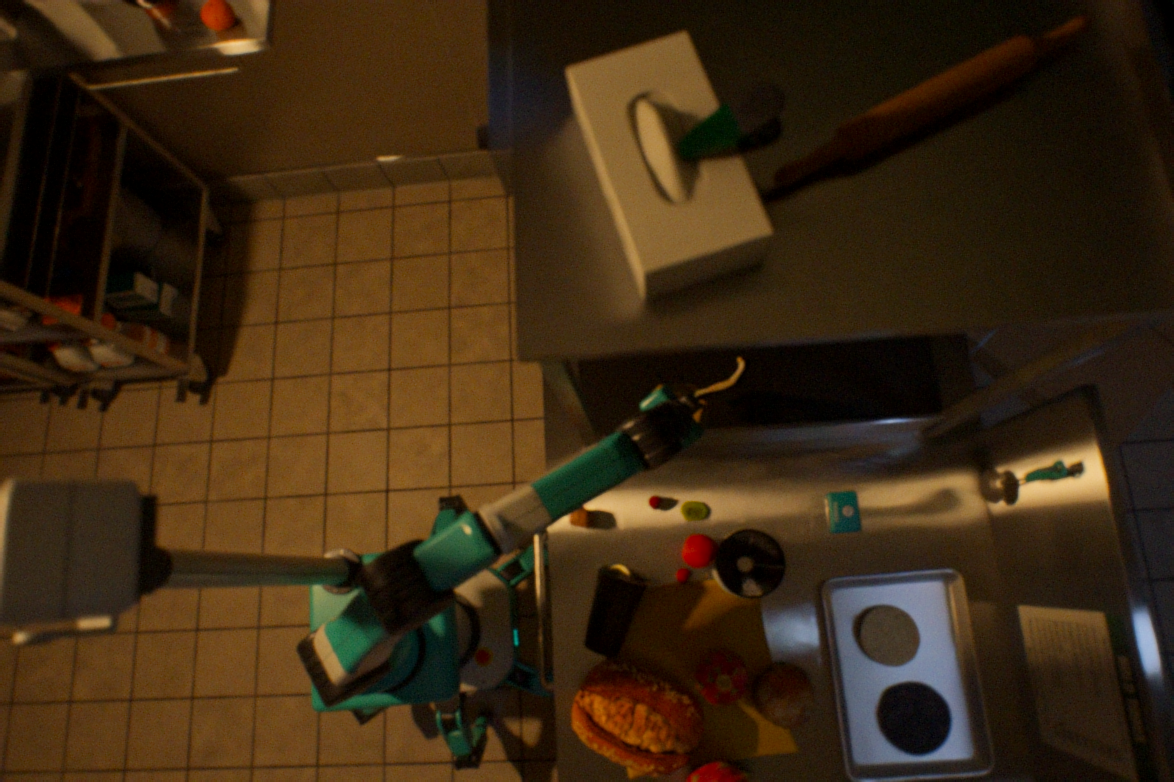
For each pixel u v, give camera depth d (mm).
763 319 684
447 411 2305
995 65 688
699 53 762
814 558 1229
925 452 1256
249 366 2403
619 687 1126
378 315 2408
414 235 2470
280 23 1768
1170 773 811
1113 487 893
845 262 691
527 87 770
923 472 1248
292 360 2395
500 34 815
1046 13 740
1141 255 668
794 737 1163
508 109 789
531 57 779
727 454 1285
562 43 780
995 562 1202
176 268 2292
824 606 1185
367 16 1765
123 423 2393
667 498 1275
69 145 1788
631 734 1101
